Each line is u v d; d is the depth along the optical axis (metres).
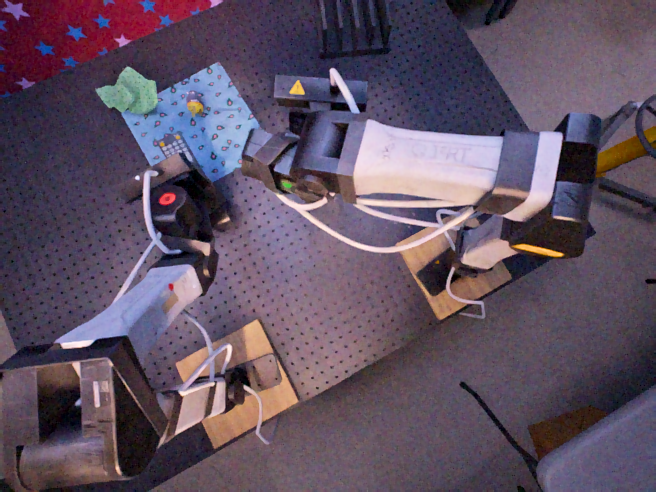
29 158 0.681
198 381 0.426
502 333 1.523
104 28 0.671
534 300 1.551
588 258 1.589
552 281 1.567
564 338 1.528
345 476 1.412
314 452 1.422
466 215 0.304
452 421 1.459
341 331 0.646
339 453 1.425
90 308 0.638
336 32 0.712
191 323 0.639
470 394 1.478
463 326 1.522
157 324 0.321
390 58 0.738
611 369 1.514
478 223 0.669
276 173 0.332
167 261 0.413
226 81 0.717
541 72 1.733
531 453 1.448
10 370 0.217
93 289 0.643
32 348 0.236
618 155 1.339
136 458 0.239
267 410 0.603
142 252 0.662
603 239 1.606
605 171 1.504
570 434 1.324
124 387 0.235
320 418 1.444
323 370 0.634
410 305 0.658
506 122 0.724
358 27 0.654
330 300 0.654
